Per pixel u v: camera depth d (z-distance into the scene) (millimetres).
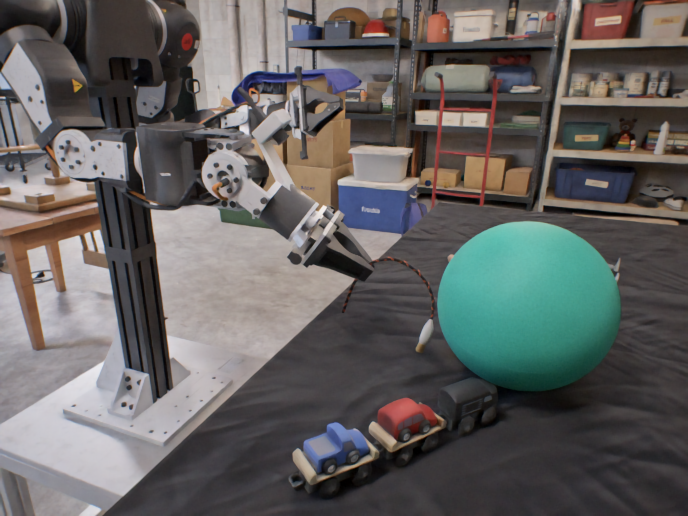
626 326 680
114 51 741
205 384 1048
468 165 4725
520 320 445
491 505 390
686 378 562
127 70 805
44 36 629
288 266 3091
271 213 547
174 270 3008
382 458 436
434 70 4513
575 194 4347
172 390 1027
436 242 1029
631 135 4304
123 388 976
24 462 866
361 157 5052
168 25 846
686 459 441
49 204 2101
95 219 2254
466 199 4922
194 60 6324
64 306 2519
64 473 827
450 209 1299
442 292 519
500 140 5014
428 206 4630
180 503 389
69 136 603
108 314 2437
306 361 586
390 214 3747
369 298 759
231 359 1161
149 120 956
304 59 5665
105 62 729
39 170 6215
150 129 554
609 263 917
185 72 6752
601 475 421
